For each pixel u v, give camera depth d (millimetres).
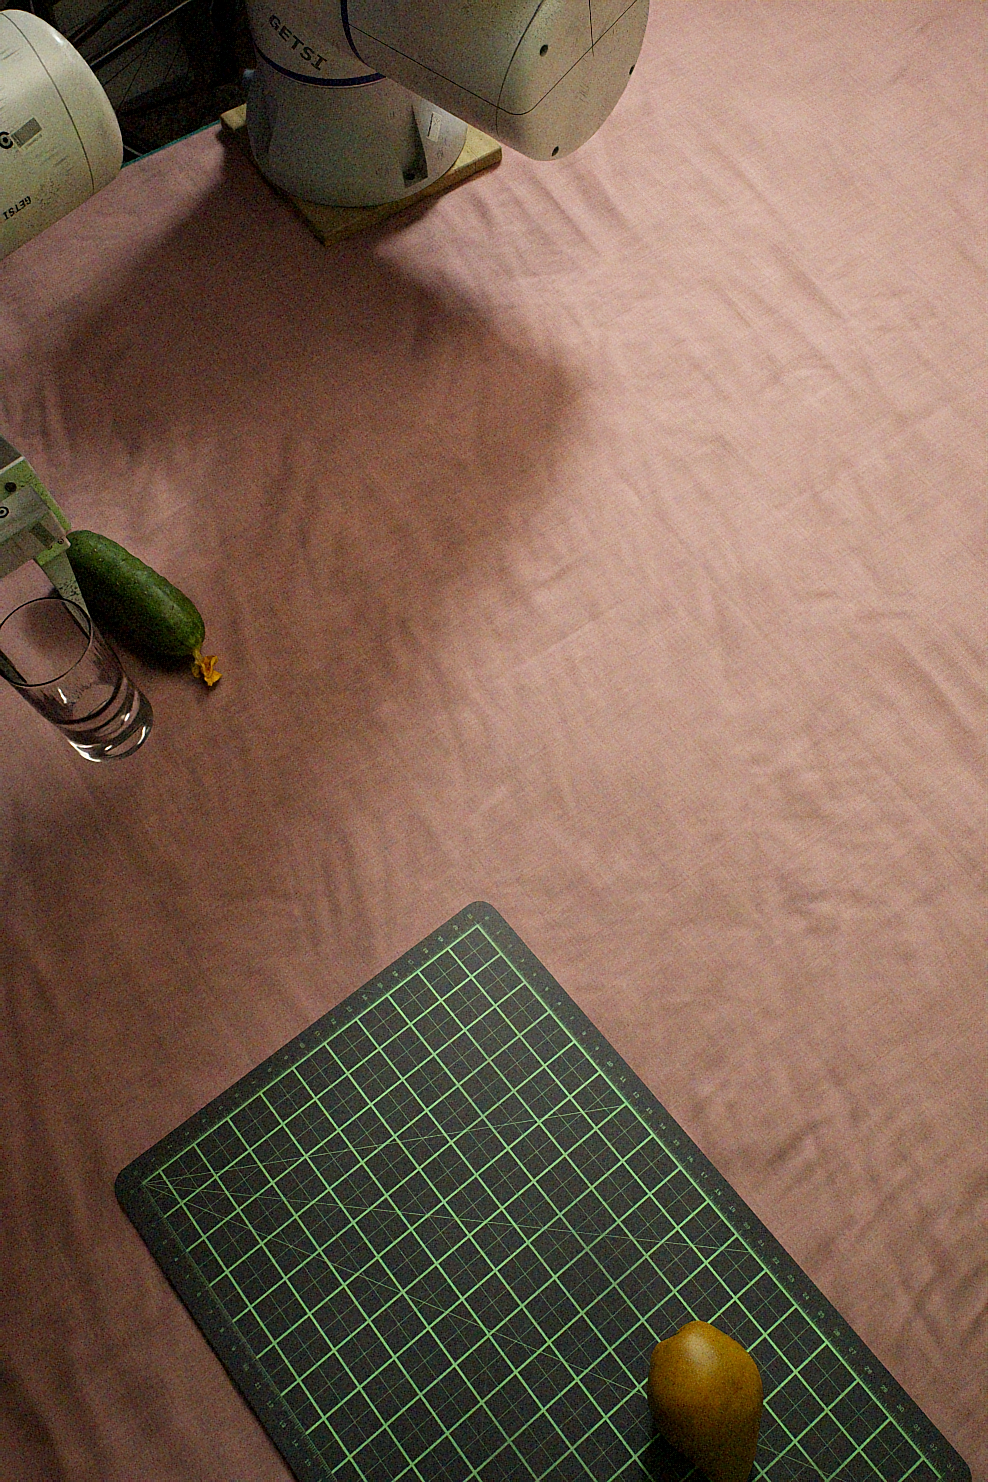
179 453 1126
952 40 1325
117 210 1253
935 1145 863
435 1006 909
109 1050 904
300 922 941
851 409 1127
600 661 1027
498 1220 847
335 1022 906
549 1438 793
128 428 1139
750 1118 873
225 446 1128
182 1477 792
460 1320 822
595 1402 801
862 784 976
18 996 922
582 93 1030
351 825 972
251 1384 810
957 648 1023
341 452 1122
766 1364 807
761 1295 824
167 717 1015
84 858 966
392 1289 831
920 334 1161
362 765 993
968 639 1027
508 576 1063
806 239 1214
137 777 994
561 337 1171
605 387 1145
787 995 909
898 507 1082
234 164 1275
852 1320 819
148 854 966
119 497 1107
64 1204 861
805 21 1343
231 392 1153
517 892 946
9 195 730
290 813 978
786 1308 820
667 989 913
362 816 975
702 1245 838
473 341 1171
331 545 1080
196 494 1106
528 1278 832
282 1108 882
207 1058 900
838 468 1101
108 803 985
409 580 1064
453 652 1034
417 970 920
